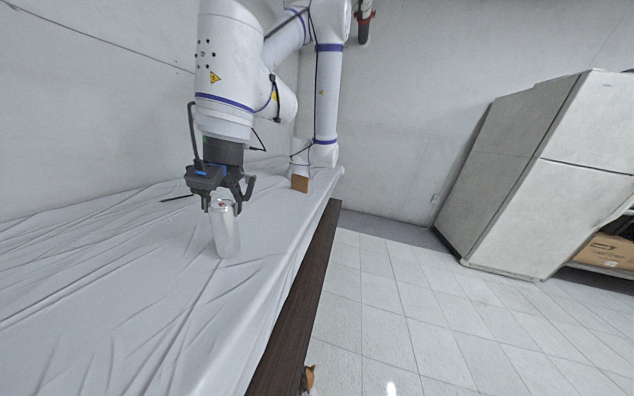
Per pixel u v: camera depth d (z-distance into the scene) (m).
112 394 0.150
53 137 0.393
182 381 0.165
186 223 0.471
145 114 0.602
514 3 1.168
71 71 0.395
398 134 1.850
